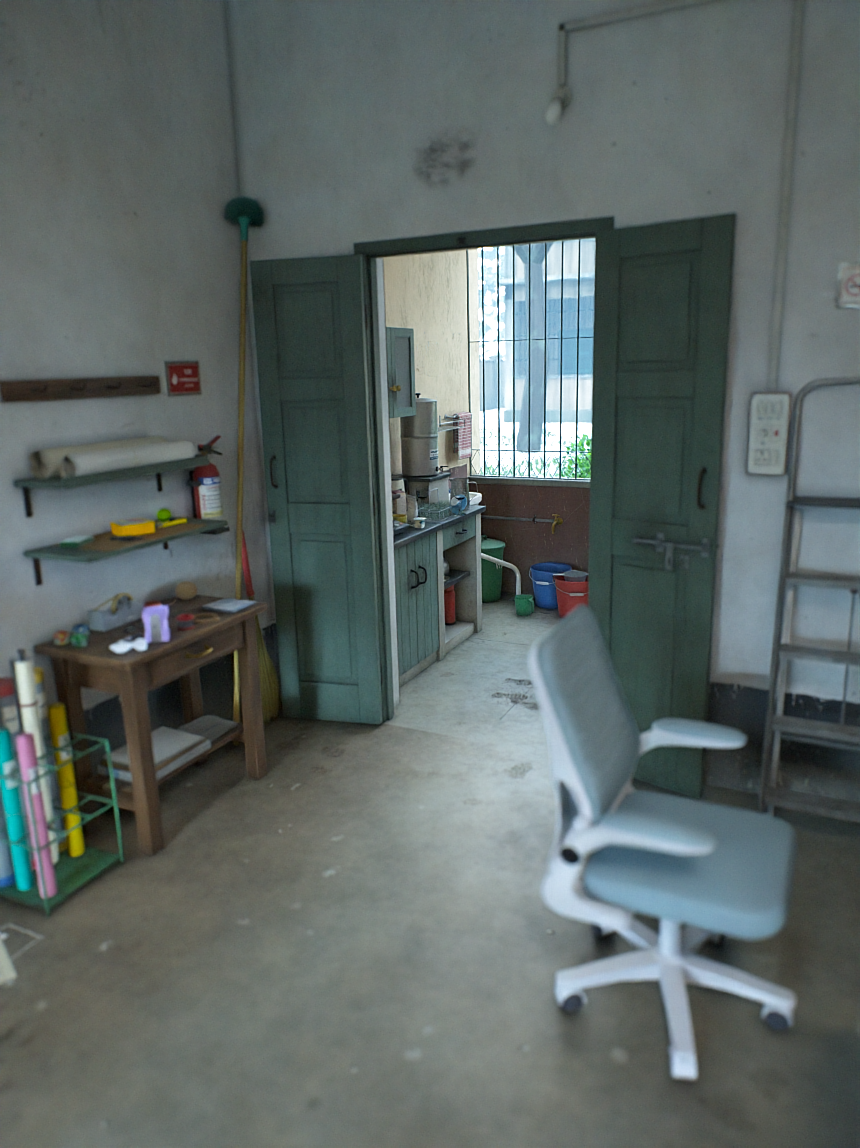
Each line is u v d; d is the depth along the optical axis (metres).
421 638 4.541
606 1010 2.176
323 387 3.595
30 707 2.622
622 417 3.079
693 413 2.907
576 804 2.195
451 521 4.682
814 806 2.721
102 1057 2.071
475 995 2.240
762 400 2.867
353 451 3.630
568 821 2.176
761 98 2.709
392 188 3.340
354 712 3.938
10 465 2.762
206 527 3.200
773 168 2.739
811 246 2.741
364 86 3.296
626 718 2.300
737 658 3.152
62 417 2.928
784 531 2.824
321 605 3.853
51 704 2.790
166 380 3.357
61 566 2.977
